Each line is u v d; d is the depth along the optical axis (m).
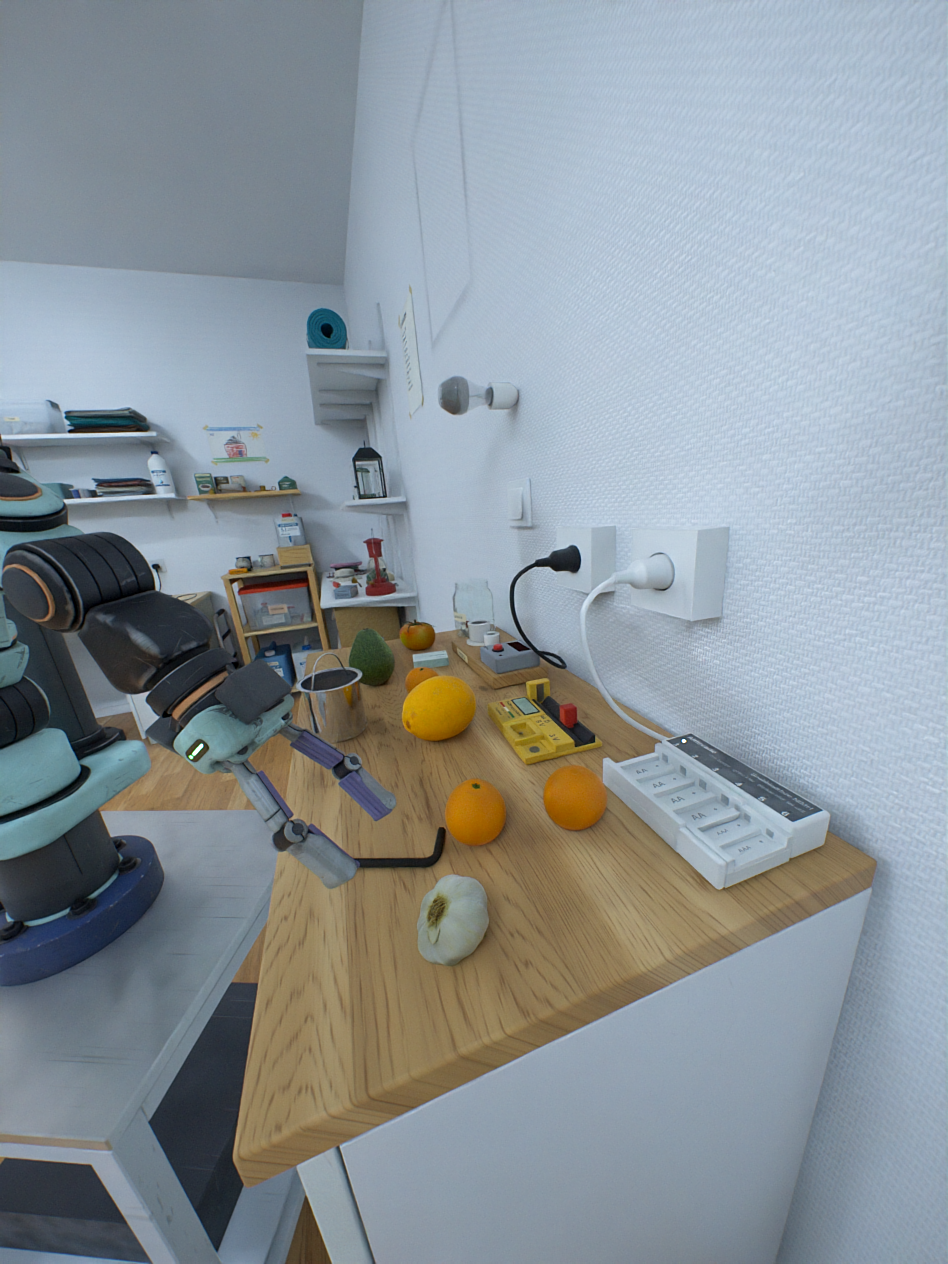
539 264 0.577
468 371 0.887
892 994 0.314
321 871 0.218
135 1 1.094
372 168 1.356
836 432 0.285
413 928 0.272
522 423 0.702
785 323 0.303
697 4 0.322
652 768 0.390
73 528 0.235
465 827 0.312
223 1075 0.616
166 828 0.665
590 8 0.419
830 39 0.254
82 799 0.476
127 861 0.529
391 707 0.589
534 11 0.498
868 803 0.307
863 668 0.295
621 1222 0.312
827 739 0.326
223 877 0.562
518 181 0.590
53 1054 0.382
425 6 0.776
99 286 2.168
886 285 0.249
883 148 0.240
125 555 0.226
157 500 2.472
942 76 0.215
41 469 2.280
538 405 0.644
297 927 0.279
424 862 0.316
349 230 1.967
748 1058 0.308
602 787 0.331
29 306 2.107
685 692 0.459
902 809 0.287
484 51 0.615
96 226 1.867
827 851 0.304
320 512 2.769
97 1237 0.508
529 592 0.791
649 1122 0.286
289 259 2.208
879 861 0.306
